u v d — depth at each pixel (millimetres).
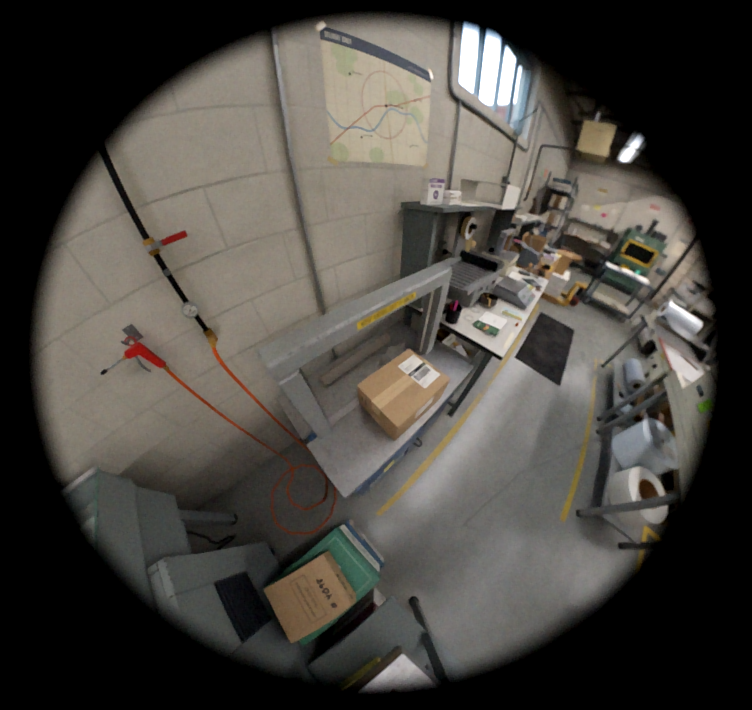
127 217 291
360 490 810
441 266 738
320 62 321
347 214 746
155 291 432
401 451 934
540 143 1526
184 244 431
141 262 368
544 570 721
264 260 635
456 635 565
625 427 1261
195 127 279
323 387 931
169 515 546
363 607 627
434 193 754
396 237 1011
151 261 387
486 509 1053
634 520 600
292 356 424
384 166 704
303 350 438
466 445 1385
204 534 916
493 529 958
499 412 1557
